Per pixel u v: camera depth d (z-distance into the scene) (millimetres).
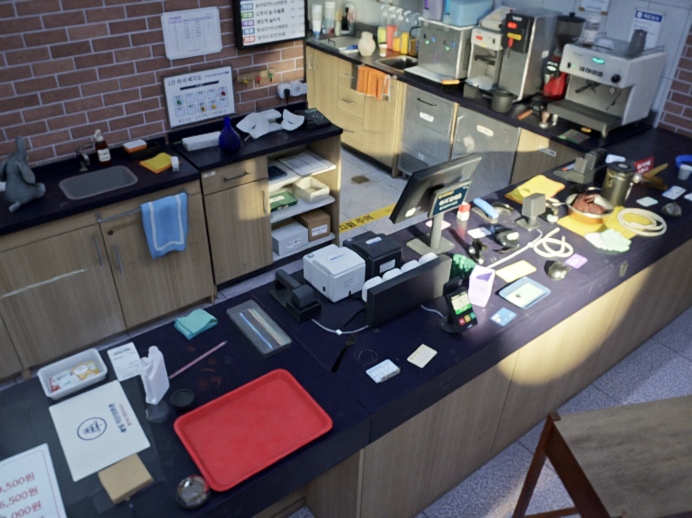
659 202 2717
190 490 1366
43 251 2623
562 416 1806
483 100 3892
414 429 1891
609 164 2617
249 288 3581
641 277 2580
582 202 2543
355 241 2192
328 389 1705
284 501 2230
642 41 3185
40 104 2722
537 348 2212
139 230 2876
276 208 3573
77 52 2709
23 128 2722
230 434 1559
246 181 3206
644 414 1815
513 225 2514
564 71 3412
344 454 1645
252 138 3276
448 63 4171
